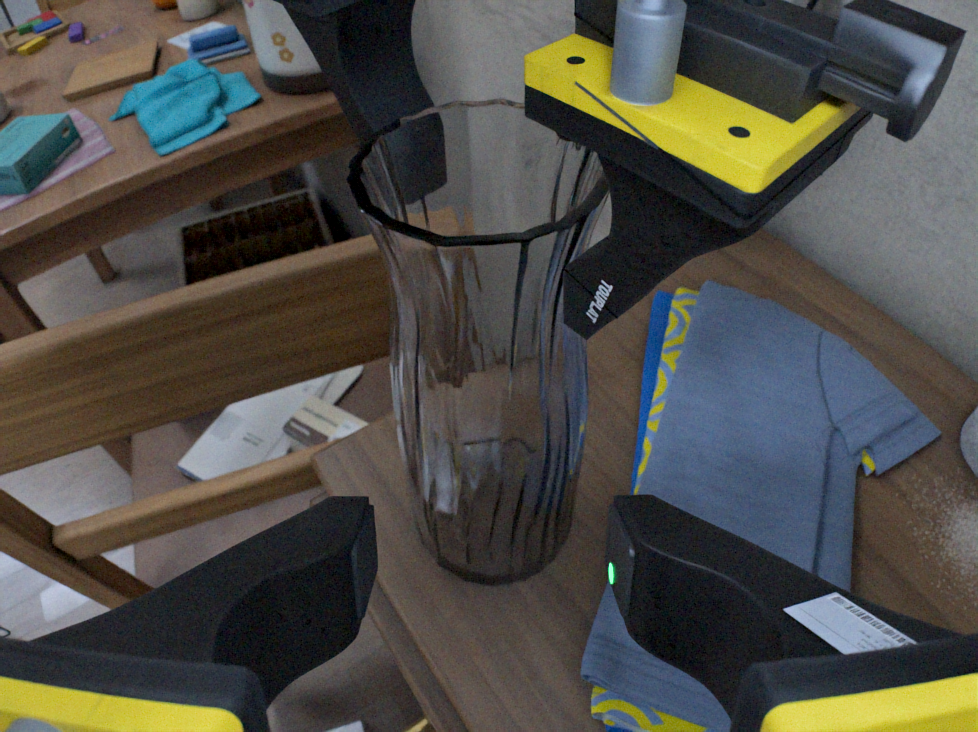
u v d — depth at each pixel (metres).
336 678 0.961
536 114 0.094
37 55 1.002
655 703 0.229
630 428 0.333
